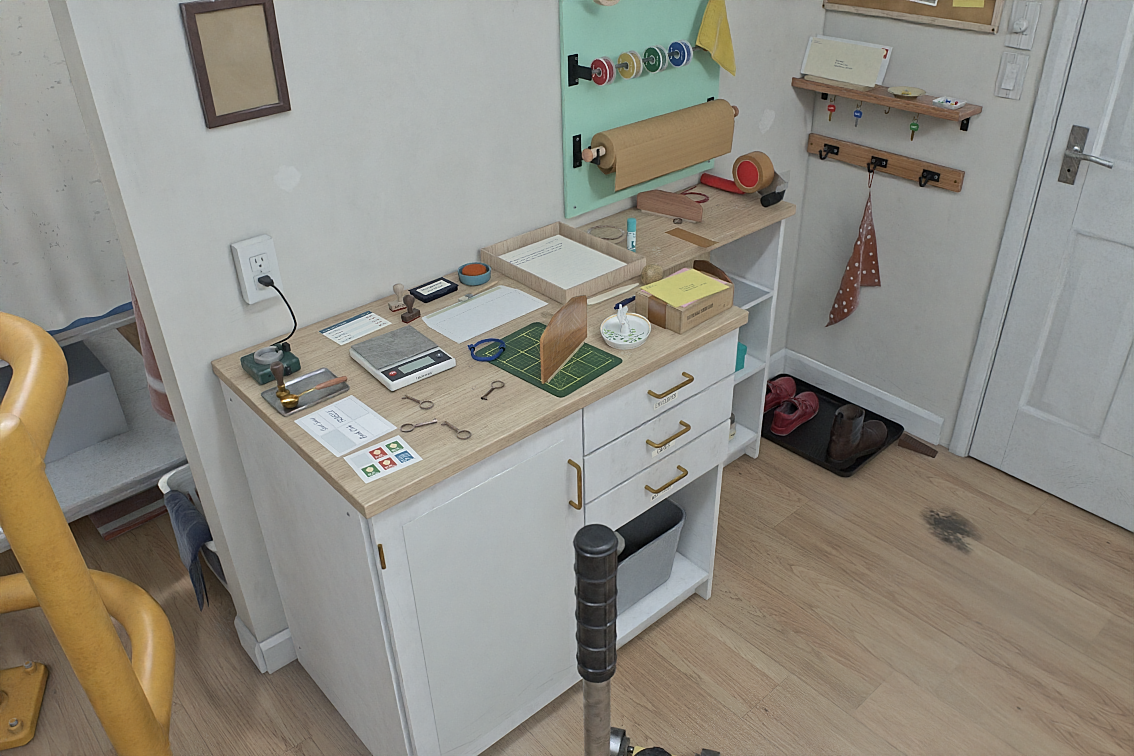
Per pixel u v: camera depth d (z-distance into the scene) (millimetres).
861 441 2762
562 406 1555
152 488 2746
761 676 2094
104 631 1360
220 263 1657
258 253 1667
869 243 2758
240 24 1500
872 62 2457
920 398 2848
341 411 1555
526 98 1987
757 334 2608
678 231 2208
